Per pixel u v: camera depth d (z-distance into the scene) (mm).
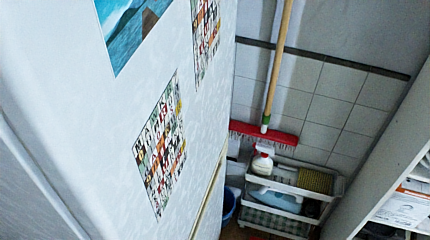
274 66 1134
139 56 356
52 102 236
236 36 1147
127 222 439
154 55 393
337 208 1677
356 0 928
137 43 342
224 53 768
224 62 793
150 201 510
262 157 1444
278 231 1825
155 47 390
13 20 181
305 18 1023
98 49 277
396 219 1175
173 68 467
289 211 1659
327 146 1417
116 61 311
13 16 180
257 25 1095
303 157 1522
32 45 202
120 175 383
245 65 1227
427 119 871
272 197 1665
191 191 792
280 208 1672
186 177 707
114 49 301
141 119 404
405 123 1033
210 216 1233
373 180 1218
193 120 647
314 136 1396
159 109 451
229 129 1438
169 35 422
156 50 395
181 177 665
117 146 358
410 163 917
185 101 564
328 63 1110
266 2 1023
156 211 551
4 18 175
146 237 535
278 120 1391
